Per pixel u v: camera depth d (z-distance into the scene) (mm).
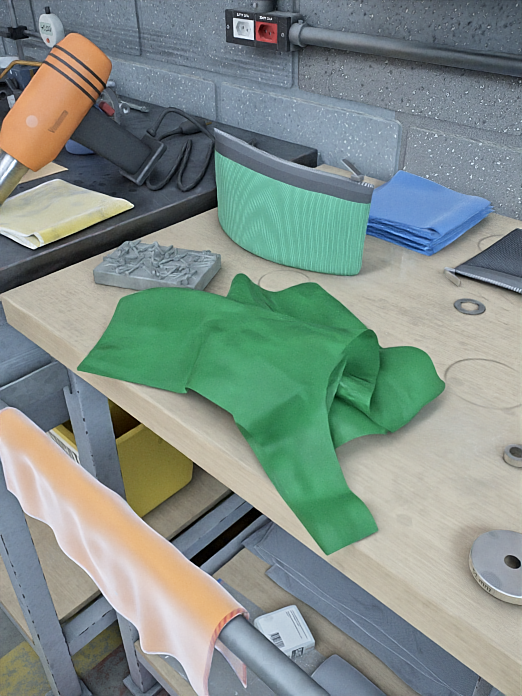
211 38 1133
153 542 549
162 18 1198
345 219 697
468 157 890
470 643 389
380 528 443
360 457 499
